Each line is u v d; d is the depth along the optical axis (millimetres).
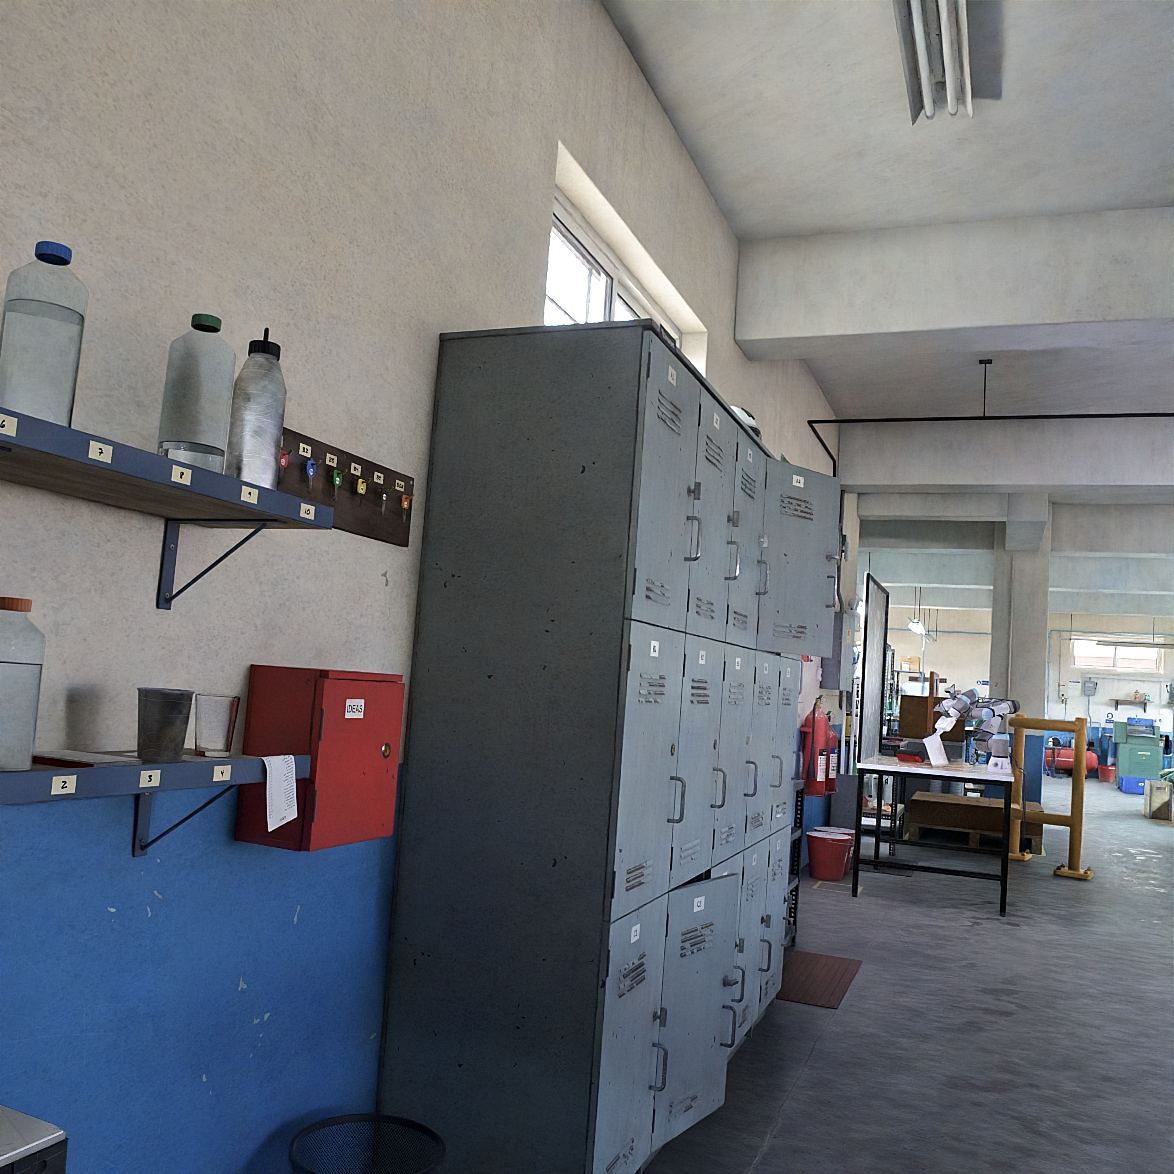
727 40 3067
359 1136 1965
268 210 1640
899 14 2794
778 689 3234
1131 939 4966
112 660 1381
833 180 3873
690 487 2240
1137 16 2776
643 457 1958
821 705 6985
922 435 7107
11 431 975
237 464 1417
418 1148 1968
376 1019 2012
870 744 6281
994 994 3875
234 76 1552
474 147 2262
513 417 2064
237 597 1609
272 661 1693
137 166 1385
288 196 1685
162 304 1440
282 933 1735
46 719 1284
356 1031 1948
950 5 2793
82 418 1321
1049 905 5745
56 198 1267
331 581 1836
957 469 6994
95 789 1084
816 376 6305
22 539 1244
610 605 1941
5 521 1220
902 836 7963
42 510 1269
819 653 3100
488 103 2314
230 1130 1620
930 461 7068
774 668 3163
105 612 1367
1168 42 2872
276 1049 1726
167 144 1434
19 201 1217
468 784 2013
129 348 1389
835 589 3104
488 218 2335
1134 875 7013
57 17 1251
